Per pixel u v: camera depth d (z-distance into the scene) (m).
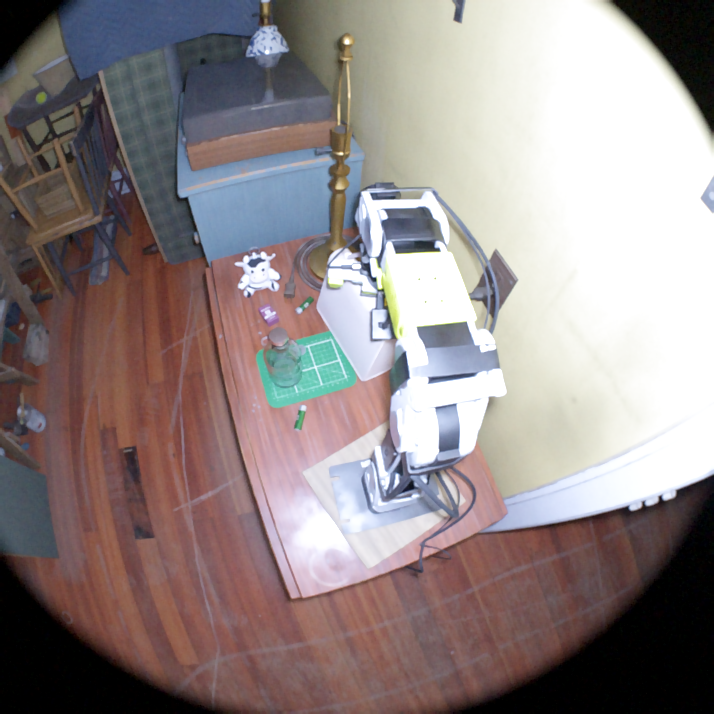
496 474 0.742
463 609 1.002
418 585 1.072
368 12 0.686
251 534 1.169
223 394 1.476
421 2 0.500
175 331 1.628
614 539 1.086
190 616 0.947
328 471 0.622
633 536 1.073
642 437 0.338
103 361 1.517
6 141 1.435
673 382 0.286
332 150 0.627
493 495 0.605
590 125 0.318
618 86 0.252
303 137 0.786
